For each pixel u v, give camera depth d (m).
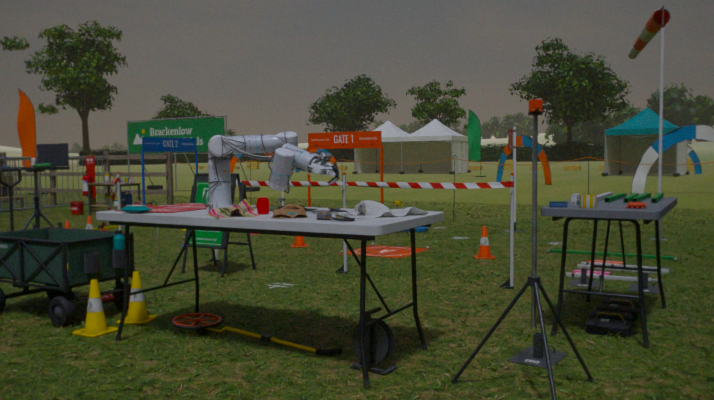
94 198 12.865
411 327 3.990
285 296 4.923
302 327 4.008
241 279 5.583
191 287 5.242
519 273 5.765
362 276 2.984
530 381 3.016
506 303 4.606
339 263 6.419
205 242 5.878
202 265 6.394
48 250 4.126
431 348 3.513
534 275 2.787
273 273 5.907
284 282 5.475
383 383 3.012
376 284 5.271
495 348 3.537
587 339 3.688
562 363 3.270
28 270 4.242
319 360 3.364
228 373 3.177
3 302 4.442
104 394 2.912
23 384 3.055
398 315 4.229
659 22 8.014
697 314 4.230
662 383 2.970
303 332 3.905
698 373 3.017
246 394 2.858
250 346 3.628
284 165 3.375
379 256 6.793
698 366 3.200
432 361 3.326
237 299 4.838
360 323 2.990
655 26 7.836
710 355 3.372
